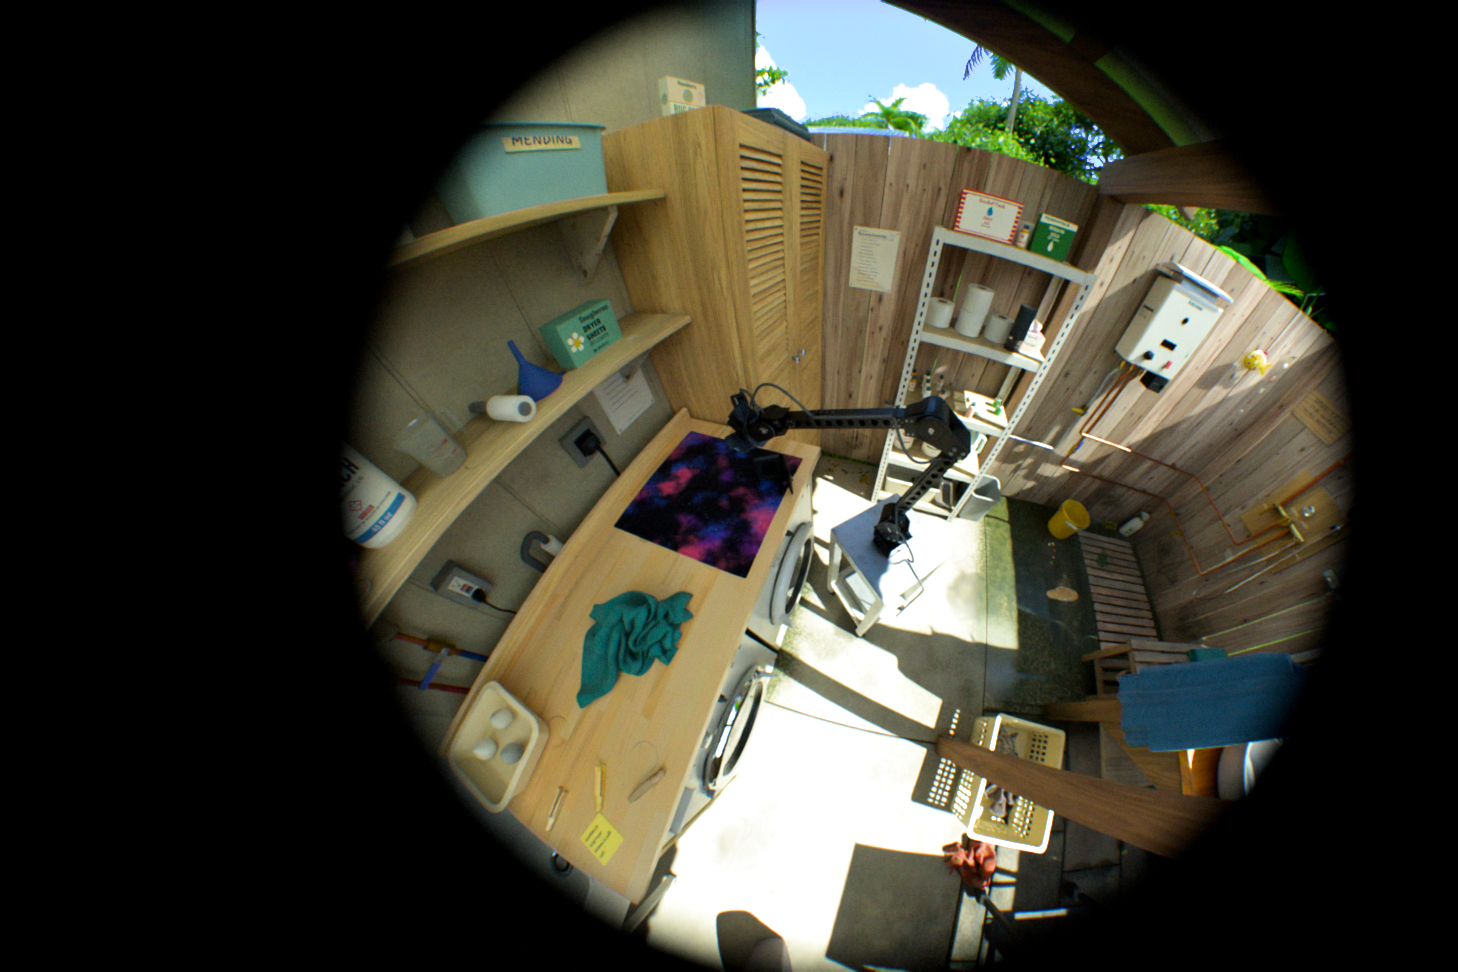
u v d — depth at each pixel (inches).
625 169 17.25
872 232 41.80
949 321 43.23
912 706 47.10
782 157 23.57
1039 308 42.03
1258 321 26.86
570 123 9.31
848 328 57.20
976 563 68.59
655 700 18.78
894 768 39.54
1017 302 44.17
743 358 32.61
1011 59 16.95
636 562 26.67
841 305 53.76
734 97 27.08
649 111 18.42
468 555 16.23
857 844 30.60
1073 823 30.15
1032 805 30.75
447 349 12.15
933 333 41.23
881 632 56.61
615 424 32.48
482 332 14.46
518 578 21.60
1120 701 28.64
